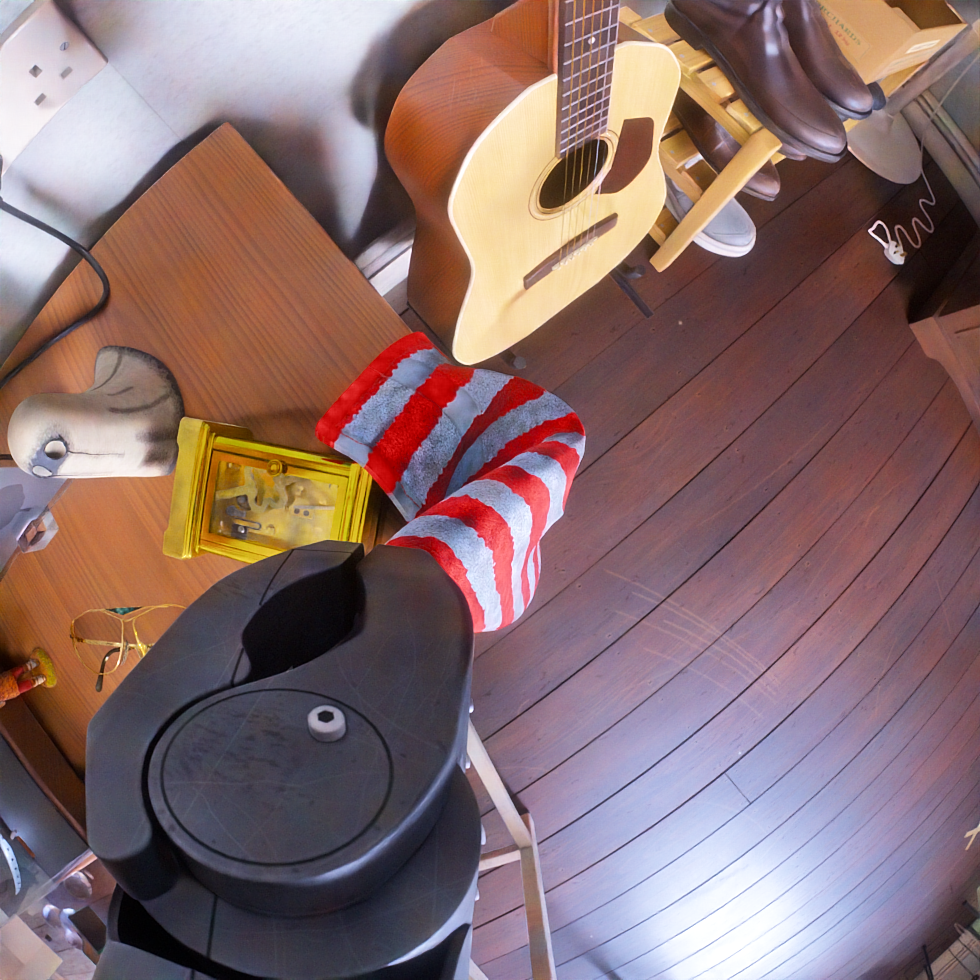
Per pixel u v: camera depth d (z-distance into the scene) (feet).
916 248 3.134
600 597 3.180
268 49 1.019
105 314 1.087
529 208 1.569
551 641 3.185
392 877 0.222
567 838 3.236
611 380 3.141
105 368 1.009
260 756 0.240
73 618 1.110
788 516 3.182
